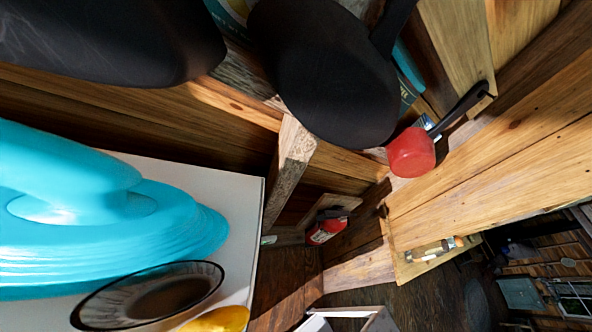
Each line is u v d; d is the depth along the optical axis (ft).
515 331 9.056
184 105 1.136
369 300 4.188
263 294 2.849
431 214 1.684
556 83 1.097
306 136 1.009
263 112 1.244
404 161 1.133
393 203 2.144
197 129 1.276
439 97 1.490
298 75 0.600
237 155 1.533
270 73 0.621
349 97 0.701
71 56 0.529
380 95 0.717
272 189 1.435
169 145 1.353
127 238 0.595
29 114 1.117
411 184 1.936
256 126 1.325
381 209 2.323
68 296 0.698
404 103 0.996
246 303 0.922
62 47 0.514
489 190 1.301
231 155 1.522
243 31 0.678
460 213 1.457
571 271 11.986
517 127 1.212
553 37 1.217
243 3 0.629
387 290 4.738
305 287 3.290
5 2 0.458
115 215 0.592
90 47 0.511
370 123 0.854
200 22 0.534
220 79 0.704
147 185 0.660
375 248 2.336
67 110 1.111
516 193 1.172
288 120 1.126
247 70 0.691
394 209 2.118
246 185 1.132
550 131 1.084
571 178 0.995
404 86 0.891
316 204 1.811
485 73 0.883
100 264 0.663
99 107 1.117
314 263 3.575
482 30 0.712
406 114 1.557
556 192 1.031
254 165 1.681
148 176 0.898
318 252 3.727
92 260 0.639
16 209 0.534
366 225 2.568
